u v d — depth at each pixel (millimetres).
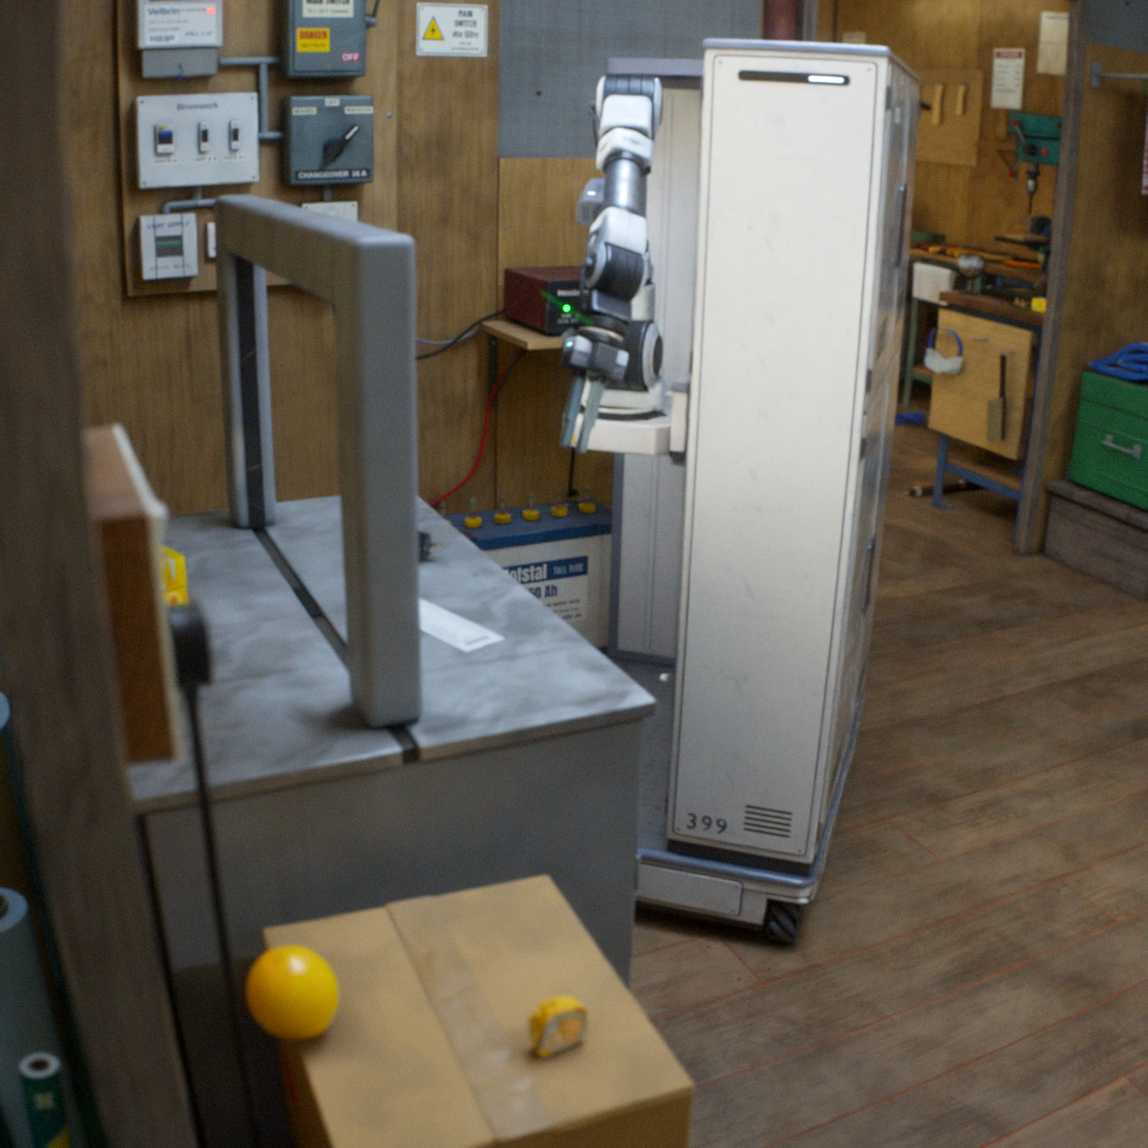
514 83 2853
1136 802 2558
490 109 2805
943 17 5967
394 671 1251
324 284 1187
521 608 1585
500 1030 1047
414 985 1102
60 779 635
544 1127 938
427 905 1218
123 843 663
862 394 1734
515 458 3147
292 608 1567
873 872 2325
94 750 638
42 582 597
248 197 1668
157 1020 710
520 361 3062
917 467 5065
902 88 1810
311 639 1478
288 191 2648
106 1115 717
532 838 1354
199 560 1724
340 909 1278
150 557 687
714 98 1653
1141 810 2526
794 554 1844
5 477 572
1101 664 3243
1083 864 2337
